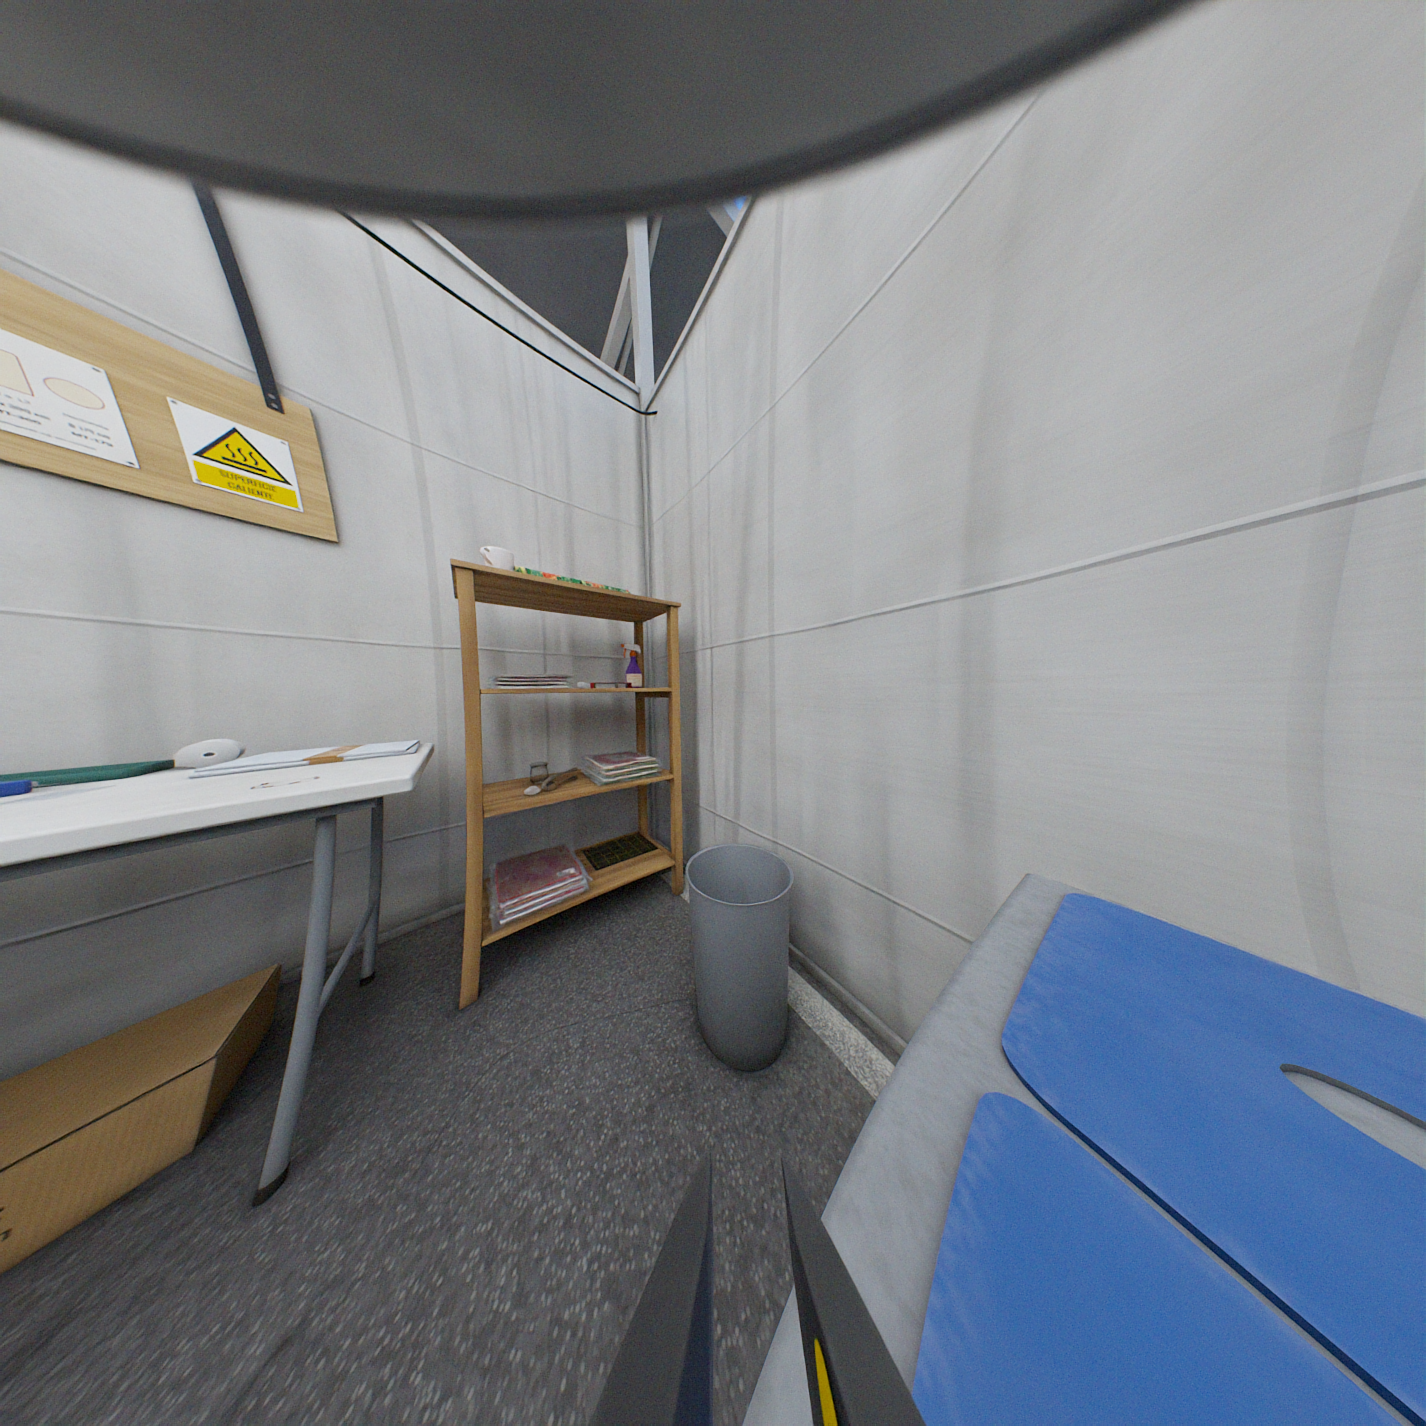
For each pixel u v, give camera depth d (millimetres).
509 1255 651
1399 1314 140
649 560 1905
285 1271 694
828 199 1007
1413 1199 164
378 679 1285
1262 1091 184
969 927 755
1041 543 650
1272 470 520
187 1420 622
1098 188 649
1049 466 648
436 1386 587
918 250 831
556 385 1651
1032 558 658
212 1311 685
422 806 1361
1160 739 565
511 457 1534
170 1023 957
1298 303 526
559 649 1651
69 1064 919
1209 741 541
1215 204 574
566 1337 594
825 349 996
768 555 1172
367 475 1283
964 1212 133
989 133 760
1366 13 538
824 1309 57
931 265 809
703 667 1525
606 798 1808
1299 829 511
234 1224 755
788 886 864
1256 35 580
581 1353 584
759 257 1198
